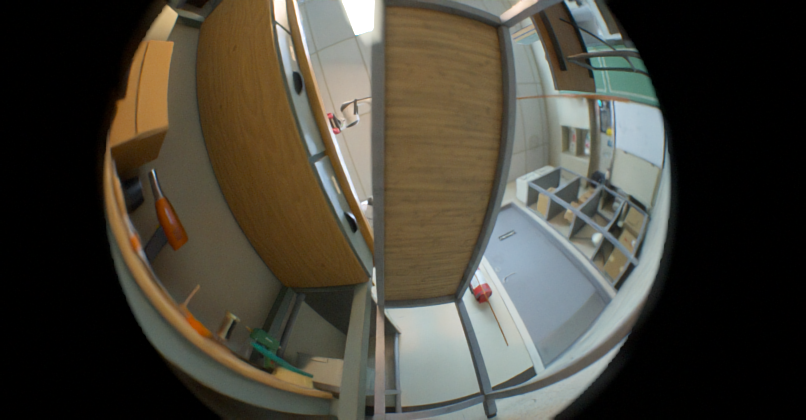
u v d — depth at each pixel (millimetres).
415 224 542
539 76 1750
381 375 338
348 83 1980
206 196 430
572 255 820
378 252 540
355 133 2235
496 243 1606
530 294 868
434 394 434
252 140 425
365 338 412
